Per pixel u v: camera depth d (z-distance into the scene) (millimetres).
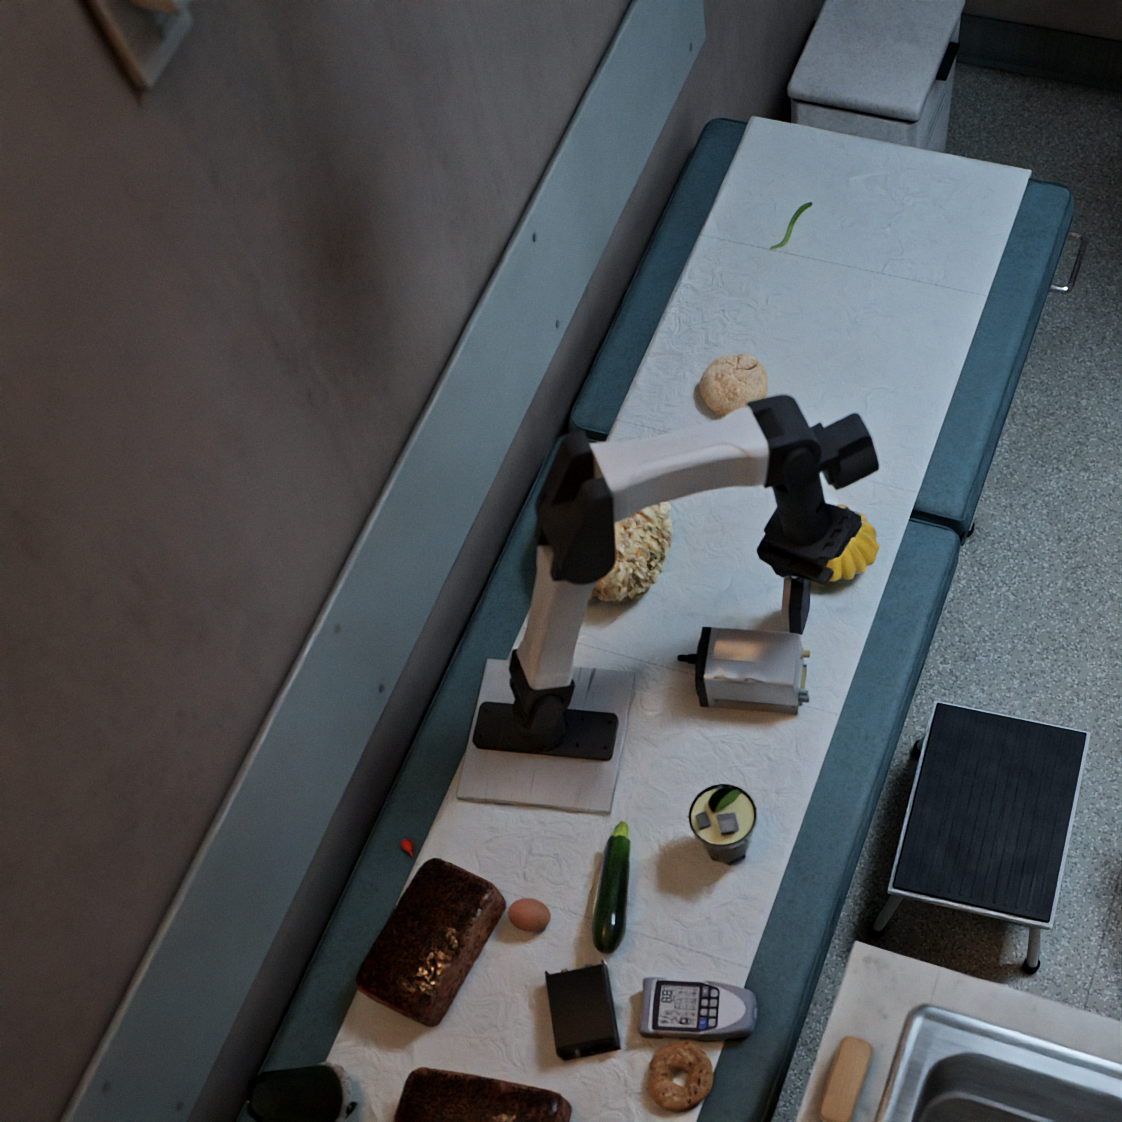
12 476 857
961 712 2008
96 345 894
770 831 1451
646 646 1543
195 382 1005
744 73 2032
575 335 1698
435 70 1195
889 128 2090
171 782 1133
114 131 853
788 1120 2038
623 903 1385
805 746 1485
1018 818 1941
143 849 1123
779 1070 1362
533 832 1470
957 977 1174
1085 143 2693
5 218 791
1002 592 2340
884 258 1723
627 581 1491
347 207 1127
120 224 882
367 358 1231
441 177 1261
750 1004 1351
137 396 948
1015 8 2659
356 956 1432
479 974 1416
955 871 1917
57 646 946
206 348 1005
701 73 1852
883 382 1654
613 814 1471
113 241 881
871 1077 1148
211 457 1051
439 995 1348
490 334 1440
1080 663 2280
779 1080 1367
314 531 1233
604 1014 1347
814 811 1457
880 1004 1170
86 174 841
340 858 1496
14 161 785
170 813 1145
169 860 1165
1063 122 2717
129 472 964
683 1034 1350
